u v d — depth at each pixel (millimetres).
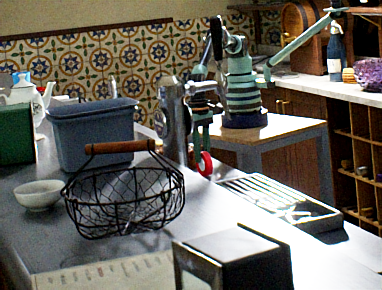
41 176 1779
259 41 5357
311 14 4117
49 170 1828
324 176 2813
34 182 1575
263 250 826
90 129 1786
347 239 1721
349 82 3790
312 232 1759
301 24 4109
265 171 4412
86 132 1784
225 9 5296
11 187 1709
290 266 834
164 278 1120
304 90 3871
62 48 4874
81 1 4912
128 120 1816
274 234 1267
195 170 2403
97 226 1364
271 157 4324
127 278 1132
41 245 1317
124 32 5026
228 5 5303
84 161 1788
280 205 1891
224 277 796
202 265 817
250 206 1421
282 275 830
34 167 1872
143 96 5089
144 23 5063
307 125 2766
